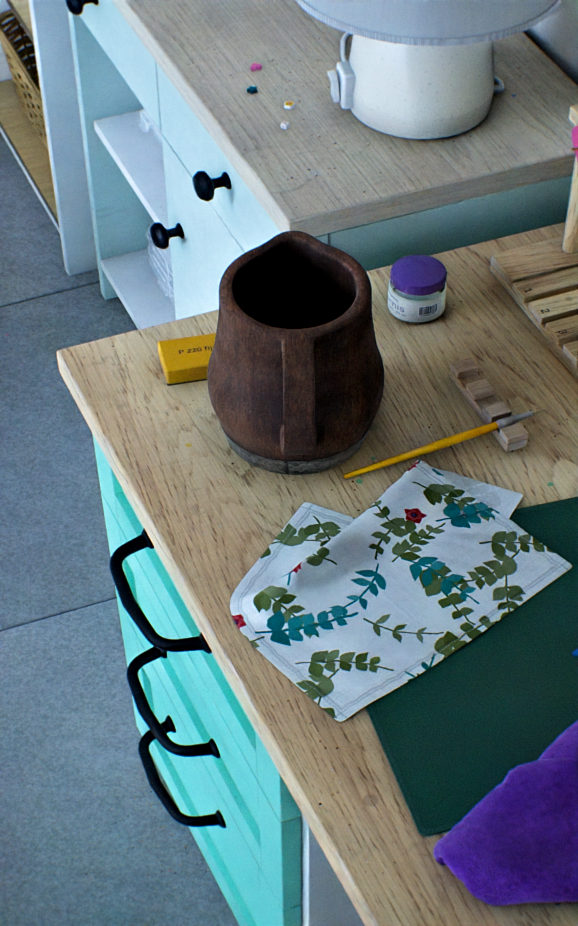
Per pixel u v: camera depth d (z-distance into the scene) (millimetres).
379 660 1320
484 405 1490
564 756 1241
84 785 2095
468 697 1298
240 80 1739
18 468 2437
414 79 1614
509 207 1685
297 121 1692
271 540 1405
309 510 1424
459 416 1495
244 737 1482
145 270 2583
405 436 1480
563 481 1446
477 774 1253
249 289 1397
